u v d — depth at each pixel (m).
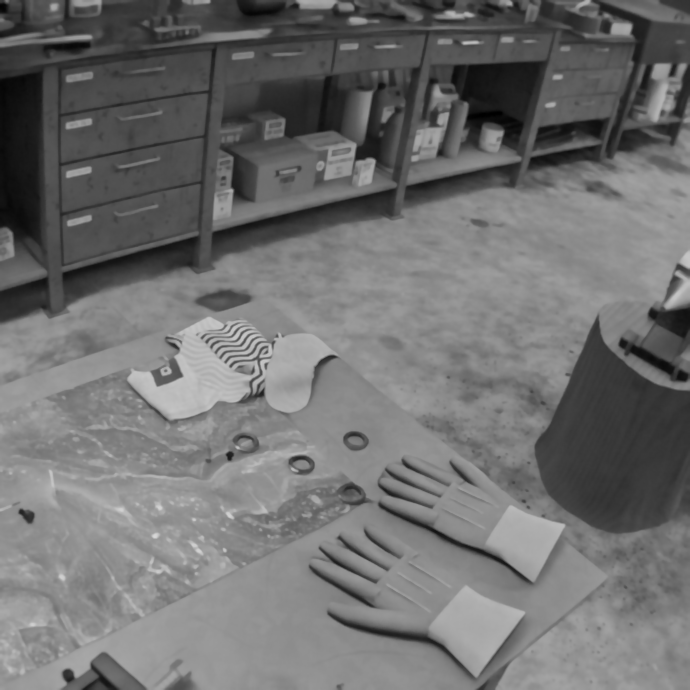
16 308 2.628
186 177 2.708
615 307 2.222
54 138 2.268
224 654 0.780
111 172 2.489
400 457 1.060
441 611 0.836
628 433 2.044
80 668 0.734
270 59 2.654
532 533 0.950
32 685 0.707
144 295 2.803
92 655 0.749
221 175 3.090
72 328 2.587
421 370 2.692
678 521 2.273
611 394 2.053
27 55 2.112
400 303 3.010
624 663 1.835
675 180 4.720
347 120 3.701
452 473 1.050
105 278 2.855
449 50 3.214
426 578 0.875
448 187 3.967
